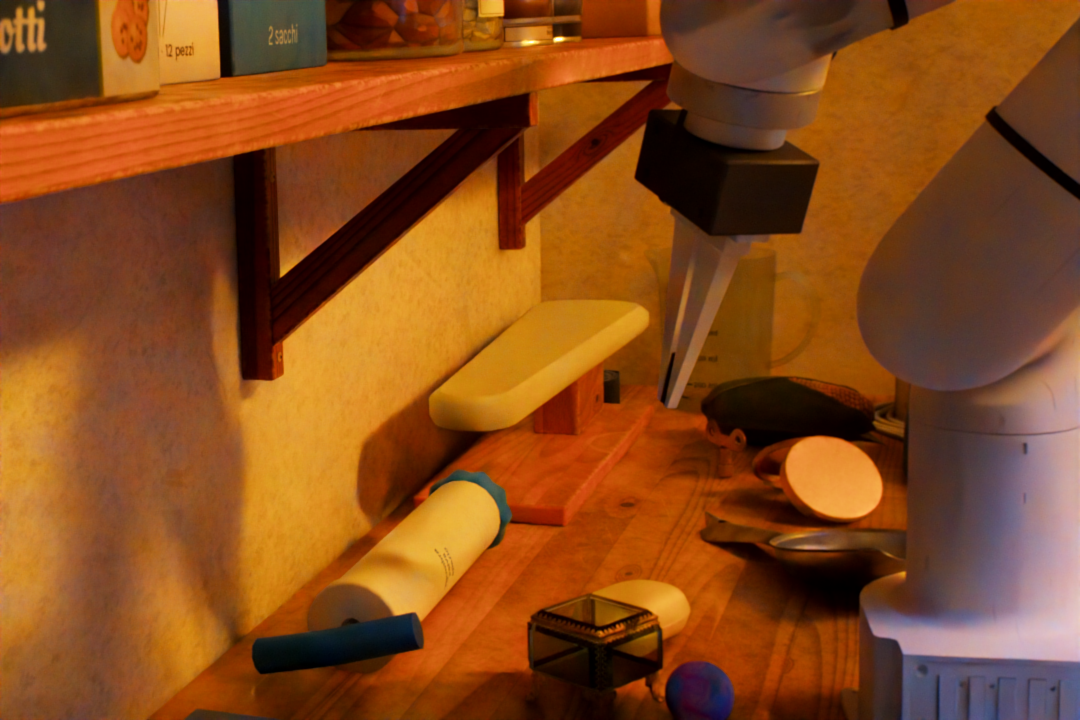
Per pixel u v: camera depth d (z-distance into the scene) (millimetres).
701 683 935
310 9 941
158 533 1021
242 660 1085
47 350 897
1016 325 752
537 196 1676
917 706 841
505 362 1410
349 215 1308
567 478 1412
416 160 1455
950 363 772
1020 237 737
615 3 1492
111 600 969
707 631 1097
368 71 824
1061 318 751
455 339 1572
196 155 571
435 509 1198
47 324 896
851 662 1035
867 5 817
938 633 863
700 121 937
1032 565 855
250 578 1150
